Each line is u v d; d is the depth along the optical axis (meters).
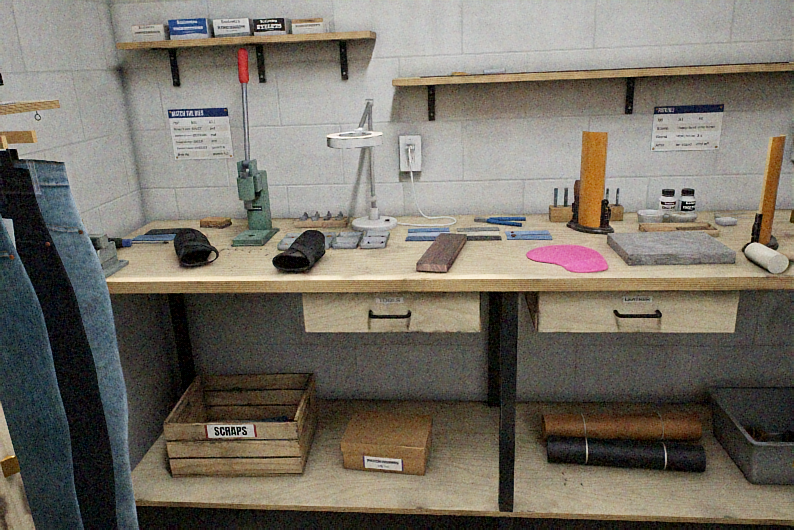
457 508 1.781
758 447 1.765
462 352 2.288
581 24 1.902
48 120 1.705
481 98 1.998
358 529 1.968
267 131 2.095
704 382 2.238
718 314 1.506
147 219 2.236
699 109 1.946
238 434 1.908
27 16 1.625
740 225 1.855
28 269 0.949
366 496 1.847
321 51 1.997
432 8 1.926
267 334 2.339
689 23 1.873
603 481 1.867
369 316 1.560
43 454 0.976
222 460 1.941
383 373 2.346
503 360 1.614
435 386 2.343
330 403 2.358
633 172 2.027
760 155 1.974
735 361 2.202
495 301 2.160
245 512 2.065
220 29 1.906
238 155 2.131
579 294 1.523
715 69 1.751
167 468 2.016
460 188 2.096
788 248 1.630
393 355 2.318
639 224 1.847
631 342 2.215
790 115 1.929
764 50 1.878
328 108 2.052
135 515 1.165
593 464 1.946
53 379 0.936
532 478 1.894
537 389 2.308
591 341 2.228
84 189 1.868
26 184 0.909
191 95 2.080
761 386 2.223
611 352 2.234
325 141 2.088
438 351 2.296
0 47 1.527
